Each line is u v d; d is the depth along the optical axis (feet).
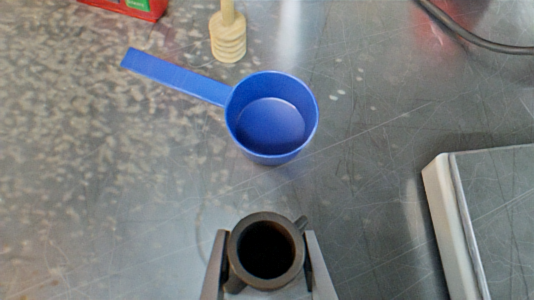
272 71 0.660
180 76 0.586
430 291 0.670
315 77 0.776
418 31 0.936
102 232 0.483
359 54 0.842
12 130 0.477
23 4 0.562
